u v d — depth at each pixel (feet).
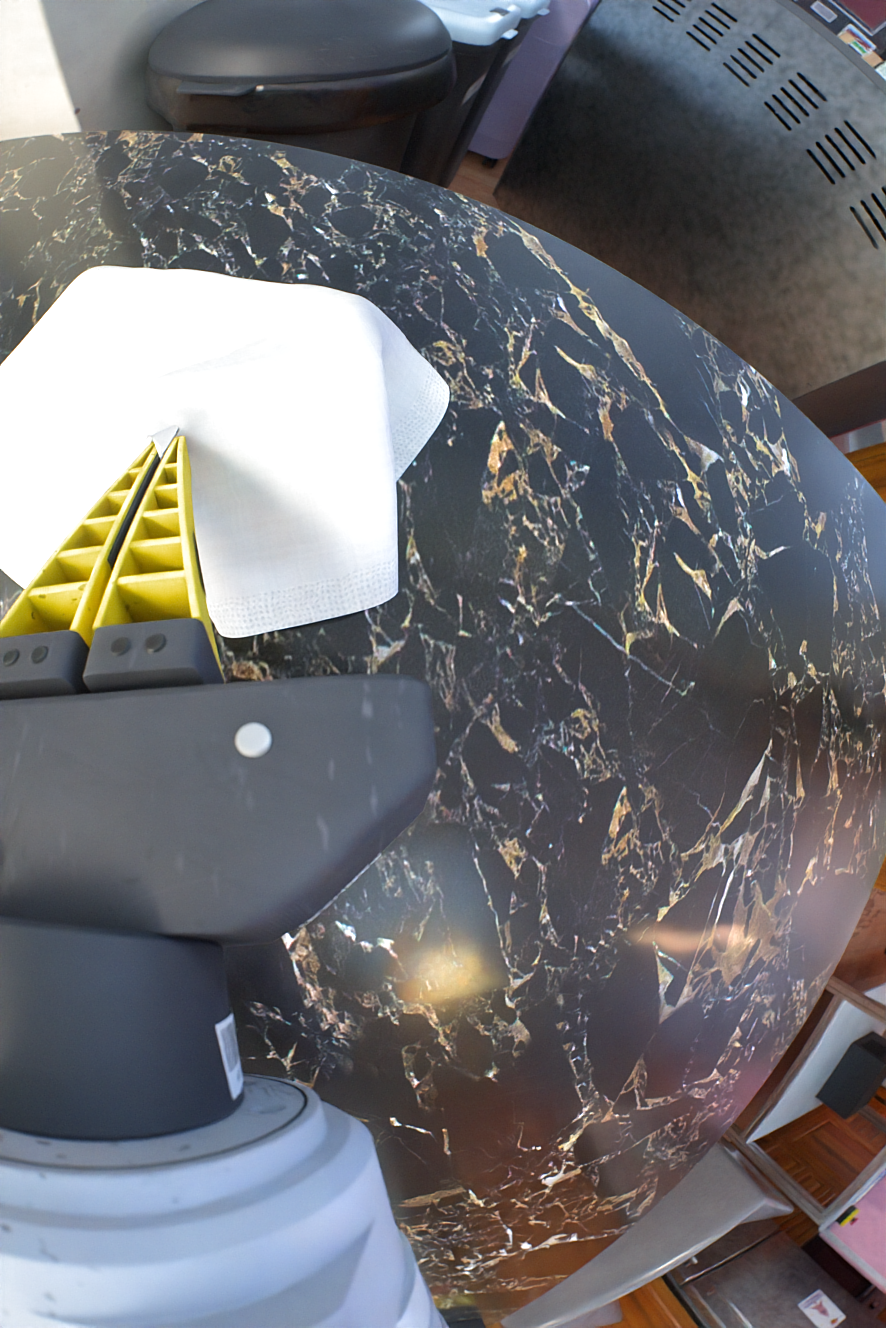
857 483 0.927
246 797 0.223
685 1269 2.106
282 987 0.647
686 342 0.773
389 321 0.583
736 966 0.892
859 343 1.267
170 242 0.534
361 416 0.493
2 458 0.500
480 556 0.689
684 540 0.777
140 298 0.506
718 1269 1.978
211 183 0.534
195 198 0.531
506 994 0.741
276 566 0.550
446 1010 0.715
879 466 2.437
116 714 0.233
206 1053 0.166
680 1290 1.853
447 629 0.683
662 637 0.772
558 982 0.765
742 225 1.421
